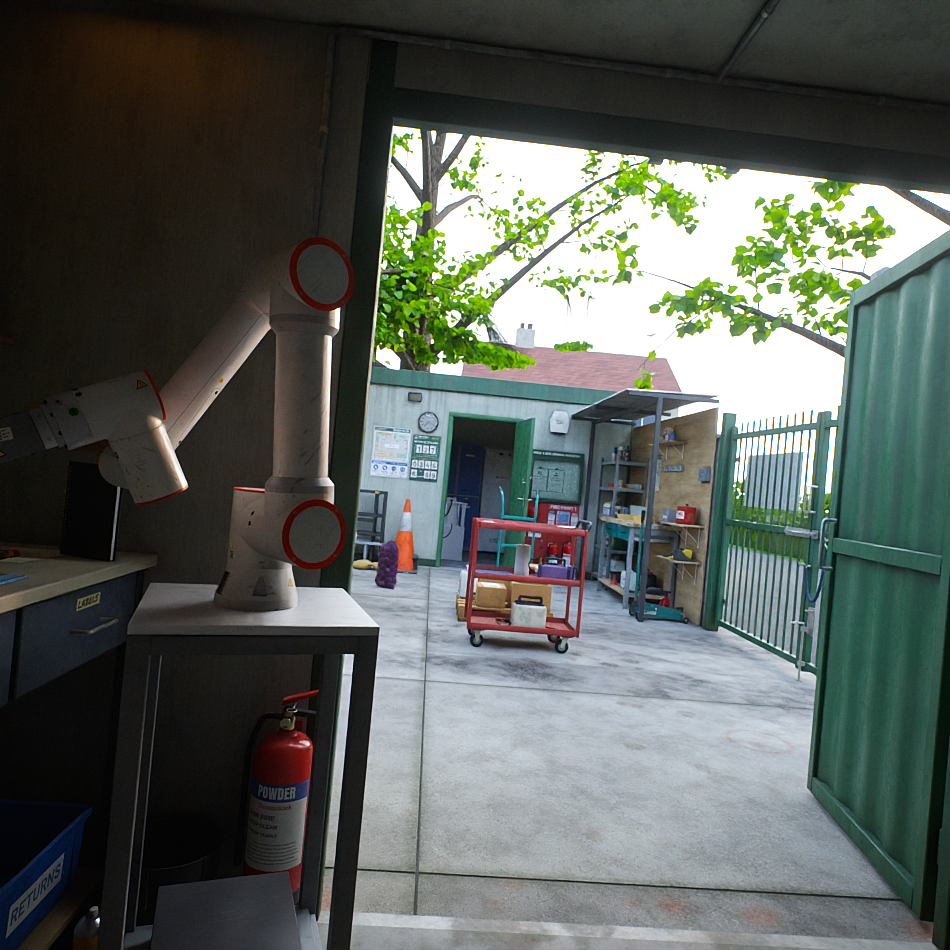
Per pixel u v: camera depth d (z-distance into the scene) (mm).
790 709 3988
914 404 2301
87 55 1703
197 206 1719
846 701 2570
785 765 3104
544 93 1774
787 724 3702
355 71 1744
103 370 1704
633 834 2341
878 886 2153
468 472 11290
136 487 994
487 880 1990
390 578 6882
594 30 1664
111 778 1630
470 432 11747
